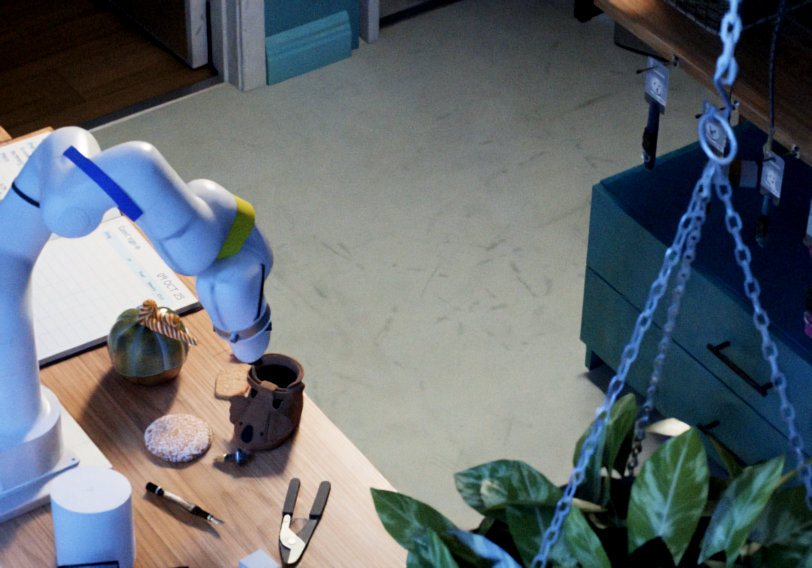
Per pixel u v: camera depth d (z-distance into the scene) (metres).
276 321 4.884
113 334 3.284
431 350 4.824
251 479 3.180
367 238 5.105
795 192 4.484
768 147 3.821
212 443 3.232
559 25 5.769
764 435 4.298
